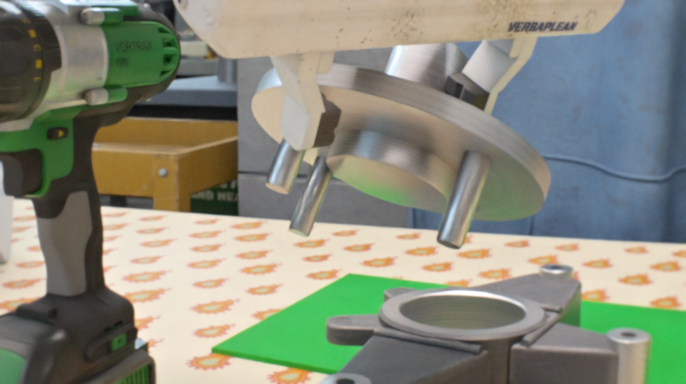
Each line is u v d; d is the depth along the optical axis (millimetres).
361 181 416
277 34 300
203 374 566
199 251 891
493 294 554
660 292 731
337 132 405
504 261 845
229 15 287
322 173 443
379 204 1203
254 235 962
